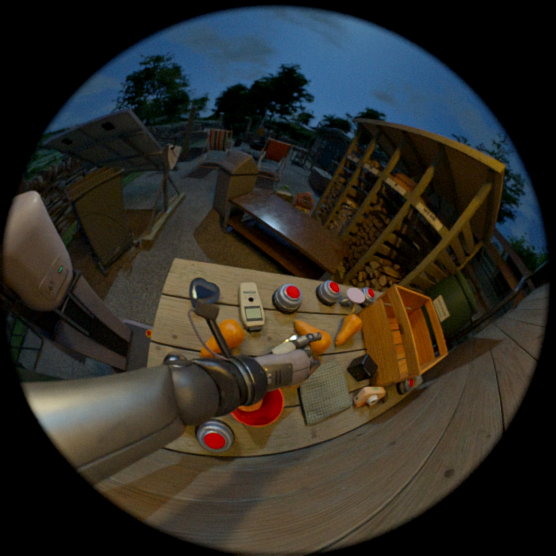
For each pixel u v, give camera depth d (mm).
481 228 521
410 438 124
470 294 541
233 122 8924
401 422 218
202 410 93
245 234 1625
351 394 379
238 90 7471
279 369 181
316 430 291
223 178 1580
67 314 183
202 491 64
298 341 228
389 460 94
